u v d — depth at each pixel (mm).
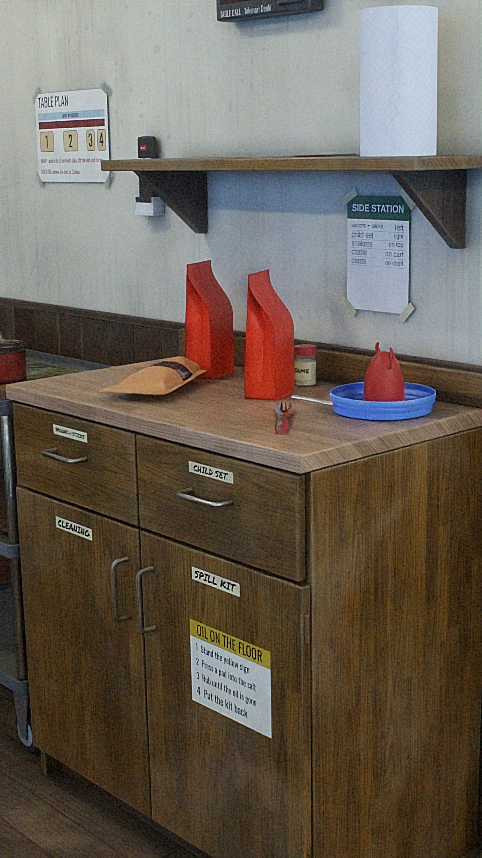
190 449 2000
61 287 3030
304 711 1898
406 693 2064
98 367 2866
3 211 3175
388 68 1906
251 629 1958
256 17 2329
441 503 2047
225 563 1980
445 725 2155
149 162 2354
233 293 2553
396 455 1949
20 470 2419
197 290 2376
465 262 2092
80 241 2937
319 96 2281
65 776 2587
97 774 2392
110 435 2165
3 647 2825
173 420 2050
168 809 2224
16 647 2591
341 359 2322
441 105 2075
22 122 3042
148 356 2808
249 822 2047
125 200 2778
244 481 1911
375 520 1939
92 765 2400
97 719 2357
